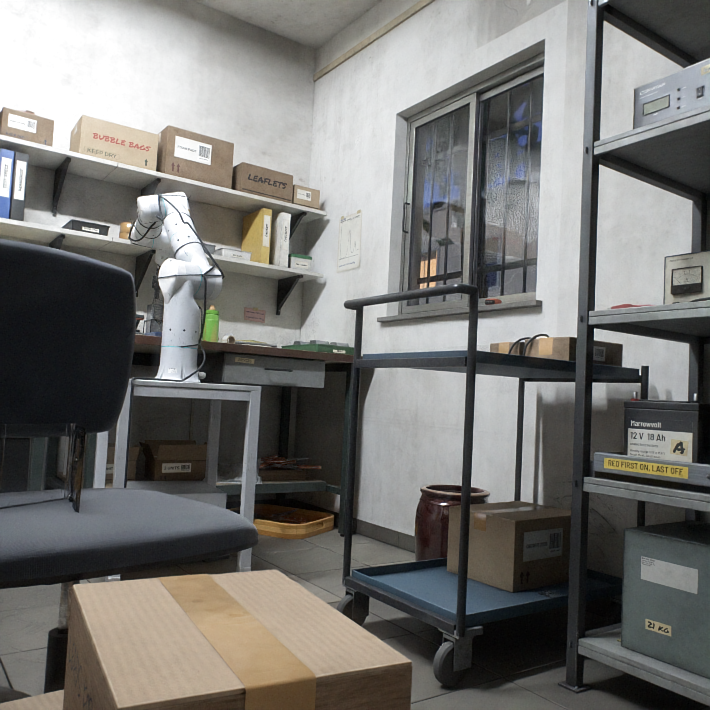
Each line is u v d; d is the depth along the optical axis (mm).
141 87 3360
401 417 3060
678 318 1441
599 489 1567
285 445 3714
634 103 1680
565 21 2457
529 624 2040
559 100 2452
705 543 1423
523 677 1639
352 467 1946
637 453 1601
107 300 1330
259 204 3502
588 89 1674
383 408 3175
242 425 3644
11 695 1163
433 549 2273
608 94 2282
